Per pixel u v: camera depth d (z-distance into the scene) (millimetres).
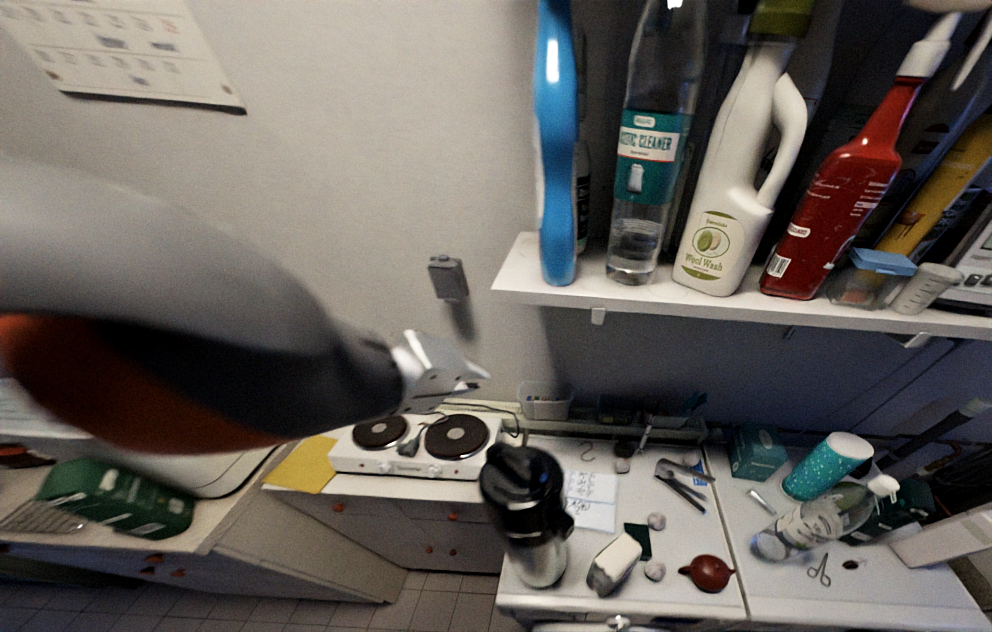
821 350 714
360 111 431
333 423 248
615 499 750
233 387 171
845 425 925
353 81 408
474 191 499
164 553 696
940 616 629
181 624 1275
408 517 846
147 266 129
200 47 389
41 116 451
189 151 475
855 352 715
